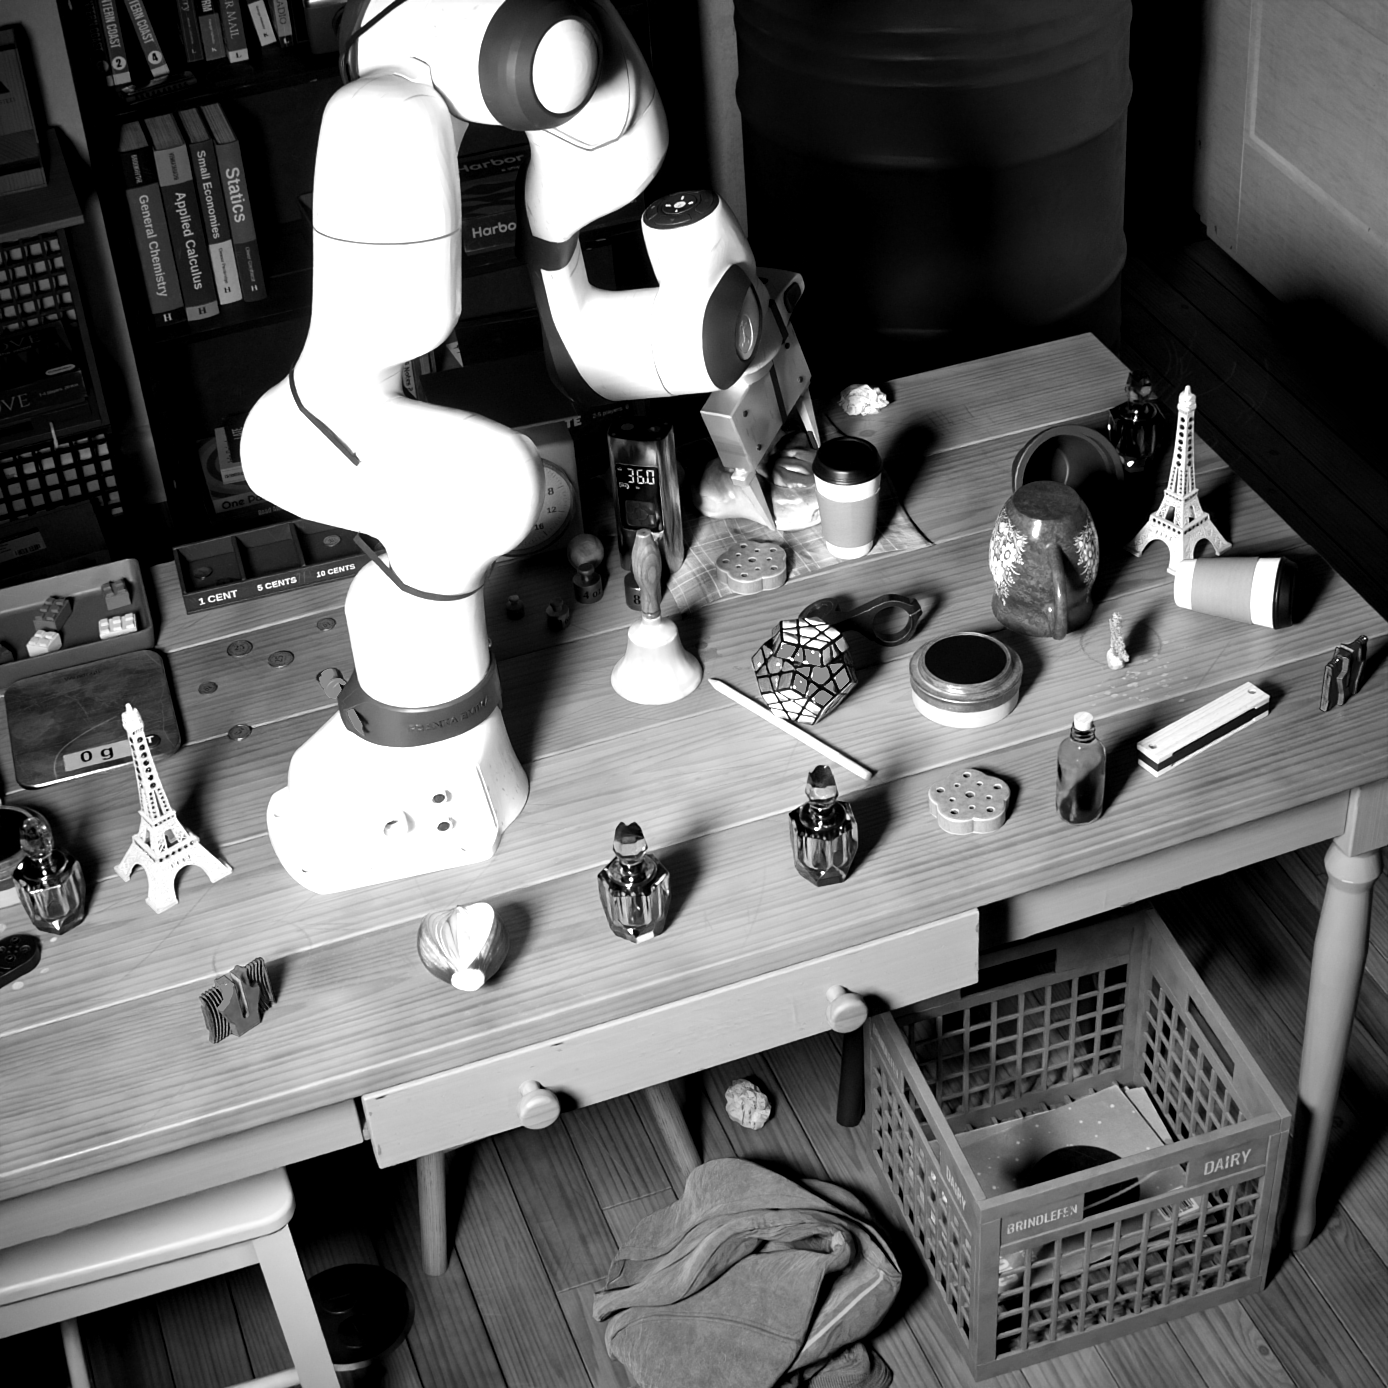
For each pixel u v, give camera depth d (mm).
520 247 1962
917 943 1918
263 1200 2055
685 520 2335
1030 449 2219
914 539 2284
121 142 3220
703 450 2432
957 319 3419
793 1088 2729
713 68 3720
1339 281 3841
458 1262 2559
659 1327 2331
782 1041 1929
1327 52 3705
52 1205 1816
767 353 2142
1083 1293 2354
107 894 1959
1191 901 2928
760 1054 2775
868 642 2163
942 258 3358
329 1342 2478
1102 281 3514
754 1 3279
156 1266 2051
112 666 2180
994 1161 2560
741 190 3867
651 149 1855
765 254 3545
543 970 1857
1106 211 3450
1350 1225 2512
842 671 2037
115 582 2282
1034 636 2153
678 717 2096
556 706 2119
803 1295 2326
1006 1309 2447
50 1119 1762
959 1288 2371
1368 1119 2628
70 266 3202
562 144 1829
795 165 3371
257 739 2109
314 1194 2647
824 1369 2386
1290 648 2116
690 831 1976
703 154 3804
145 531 3740
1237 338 3991
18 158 3274
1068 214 3377
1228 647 2123
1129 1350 2409
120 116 3108
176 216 3260
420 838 1964
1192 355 3956
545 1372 2437
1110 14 3251
